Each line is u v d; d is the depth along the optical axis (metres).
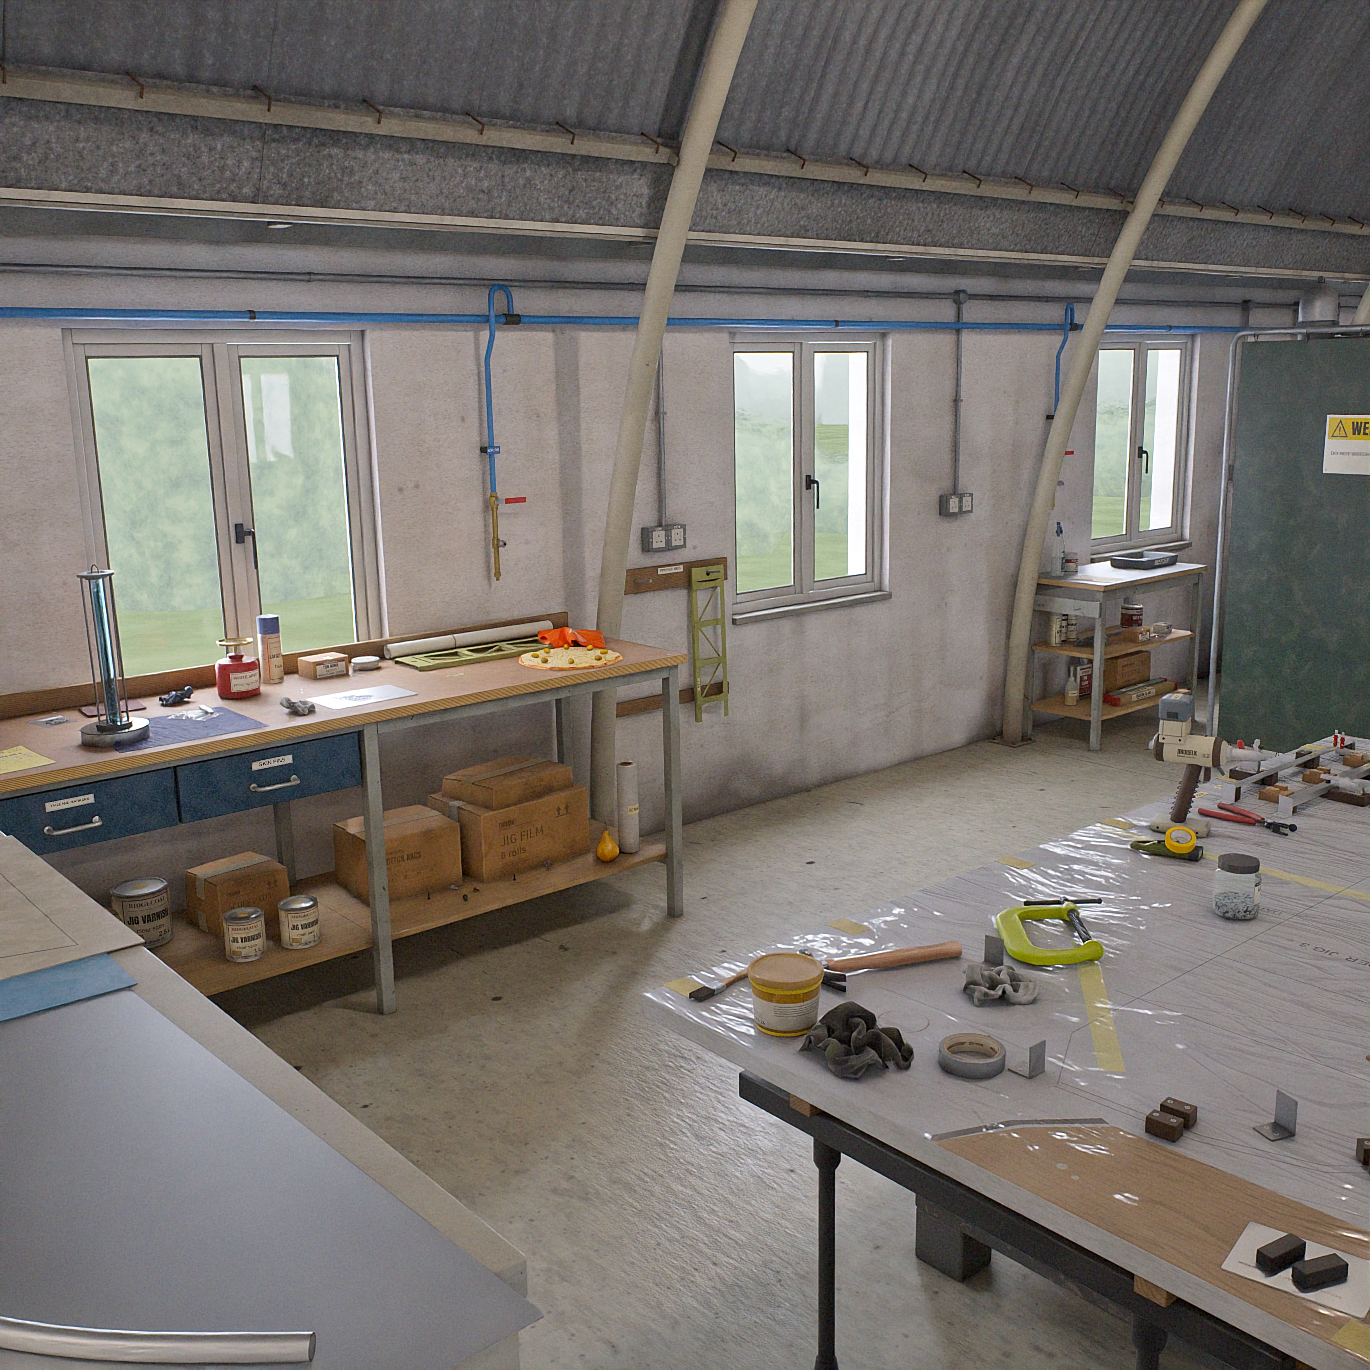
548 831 4.507
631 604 5.241
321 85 3.571
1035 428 6.667
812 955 2.417
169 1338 0.807
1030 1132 1.885
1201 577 6.894
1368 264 7.493
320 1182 0.989
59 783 3.291
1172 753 3.037
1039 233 5.644
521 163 4.021
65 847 3.330
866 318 5.817
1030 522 6.407
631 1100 3.478
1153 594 7.554
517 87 3.910
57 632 3.928
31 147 3.224
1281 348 5.260
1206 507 7.770
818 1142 2.165
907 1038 2.156
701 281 5.224
